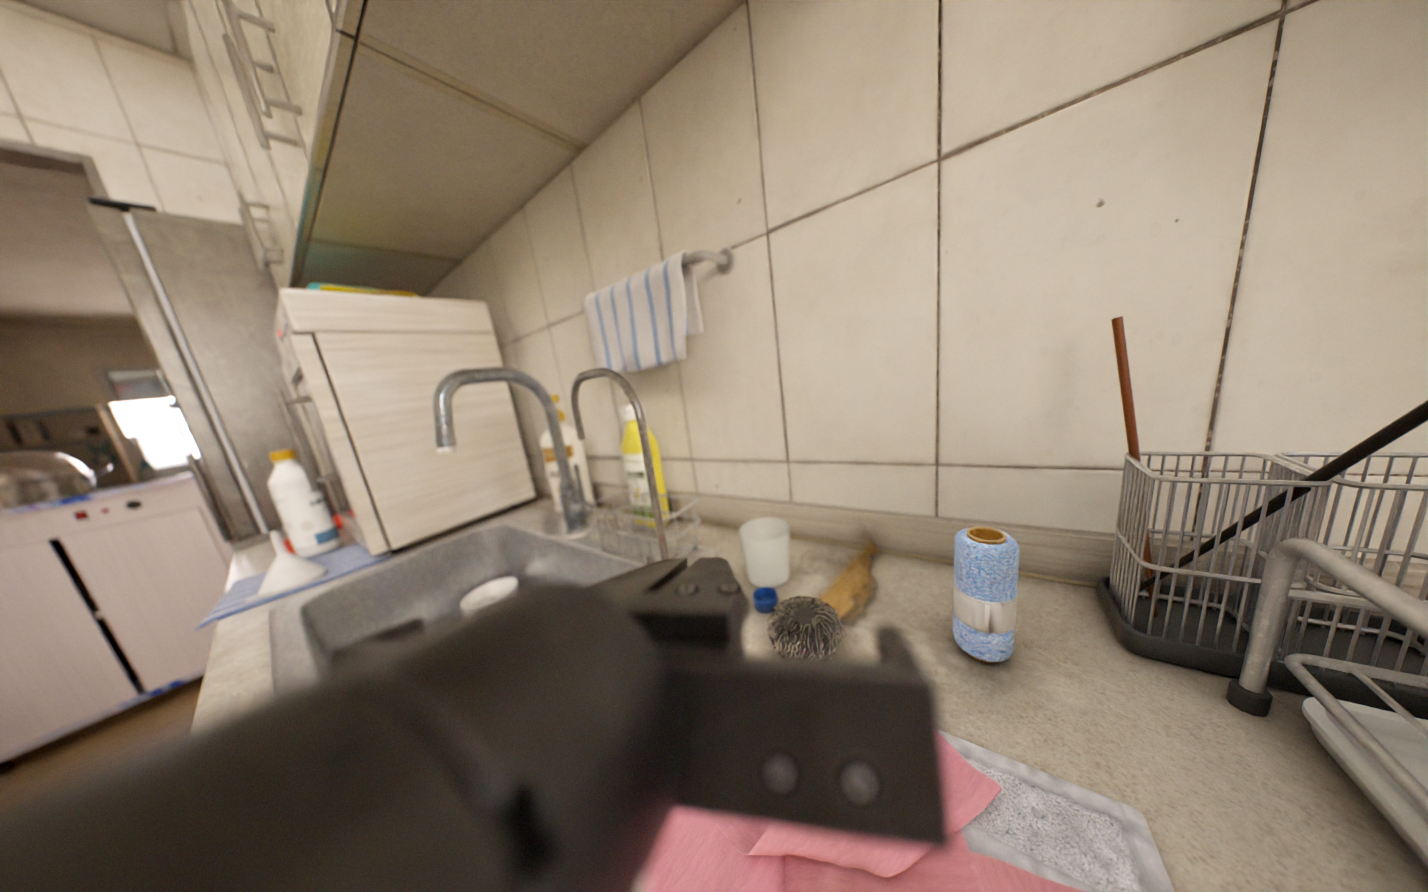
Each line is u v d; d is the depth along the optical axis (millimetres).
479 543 829
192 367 1046
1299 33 235
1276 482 220
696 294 517
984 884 166
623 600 91
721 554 536
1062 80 297
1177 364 299
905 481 450
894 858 173
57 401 4030
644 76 502
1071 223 314
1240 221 265
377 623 684
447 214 762
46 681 1463
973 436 396
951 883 167
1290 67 239
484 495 880
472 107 507
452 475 824
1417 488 193
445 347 808
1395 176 228
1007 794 203
